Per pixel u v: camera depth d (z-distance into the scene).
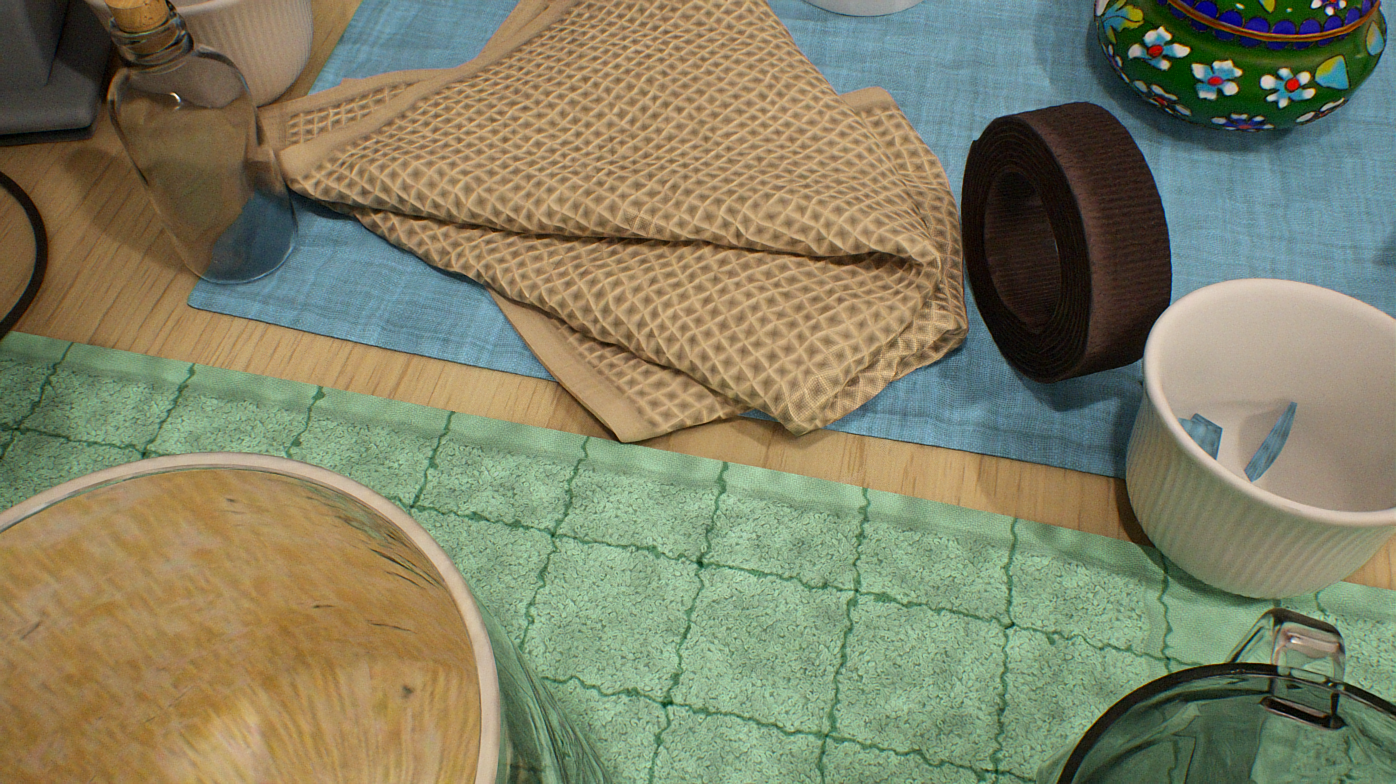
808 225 0.372
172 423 0.370
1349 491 0.342
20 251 0.416
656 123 0.417
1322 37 0.405
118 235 0.421
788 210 0.374
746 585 0.340
